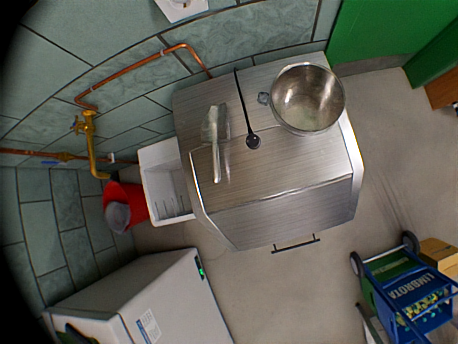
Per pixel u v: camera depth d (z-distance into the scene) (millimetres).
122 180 1315
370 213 1268
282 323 1203
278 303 1220
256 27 421
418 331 526
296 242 1260
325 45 570
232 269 1248
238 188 484
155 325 603
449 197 1262
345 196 542
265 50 527
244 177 486
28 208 555
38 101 318
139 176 1316
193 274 1058
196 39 398
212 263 1253
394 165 1294
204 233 1274
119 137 763
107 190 1067
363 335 1176
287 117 495
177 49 407
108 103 492
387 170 1292
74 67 301
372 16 705
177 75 509
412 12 690
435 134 1308
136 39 323
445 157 1291
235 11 352
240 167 489
